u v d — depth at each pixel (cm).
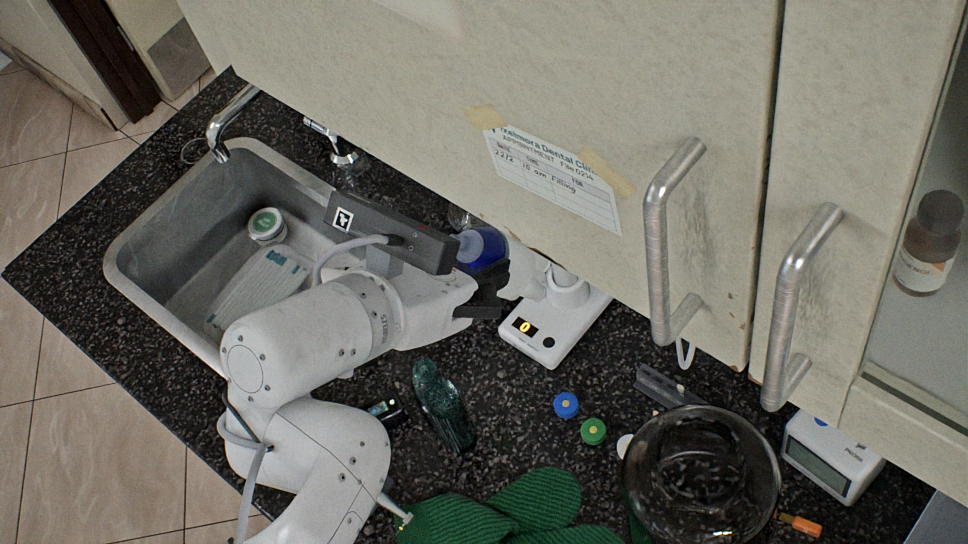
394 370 128.6
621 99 44.0
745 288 49.0
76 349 249.2
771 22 34.5
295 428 75.3
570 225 57.0
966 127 60.8
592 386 122.6
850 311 44.2
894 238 39.0
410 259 81.7
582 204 53.9
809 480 111.7
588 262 59.0
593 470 116.7
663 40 39.0
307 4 58.7
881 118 34.2
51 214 276.3
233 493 220.1
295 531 69.8
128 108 285.5
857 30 32.0
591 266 59.2
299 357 74.5
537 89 48.2
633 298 58.5
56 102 301.7
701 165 43.7
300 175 149.5
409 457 121.6
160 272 157.7
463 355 128.1
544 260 105.5
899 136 34.2
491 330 129.4
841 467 103.5
